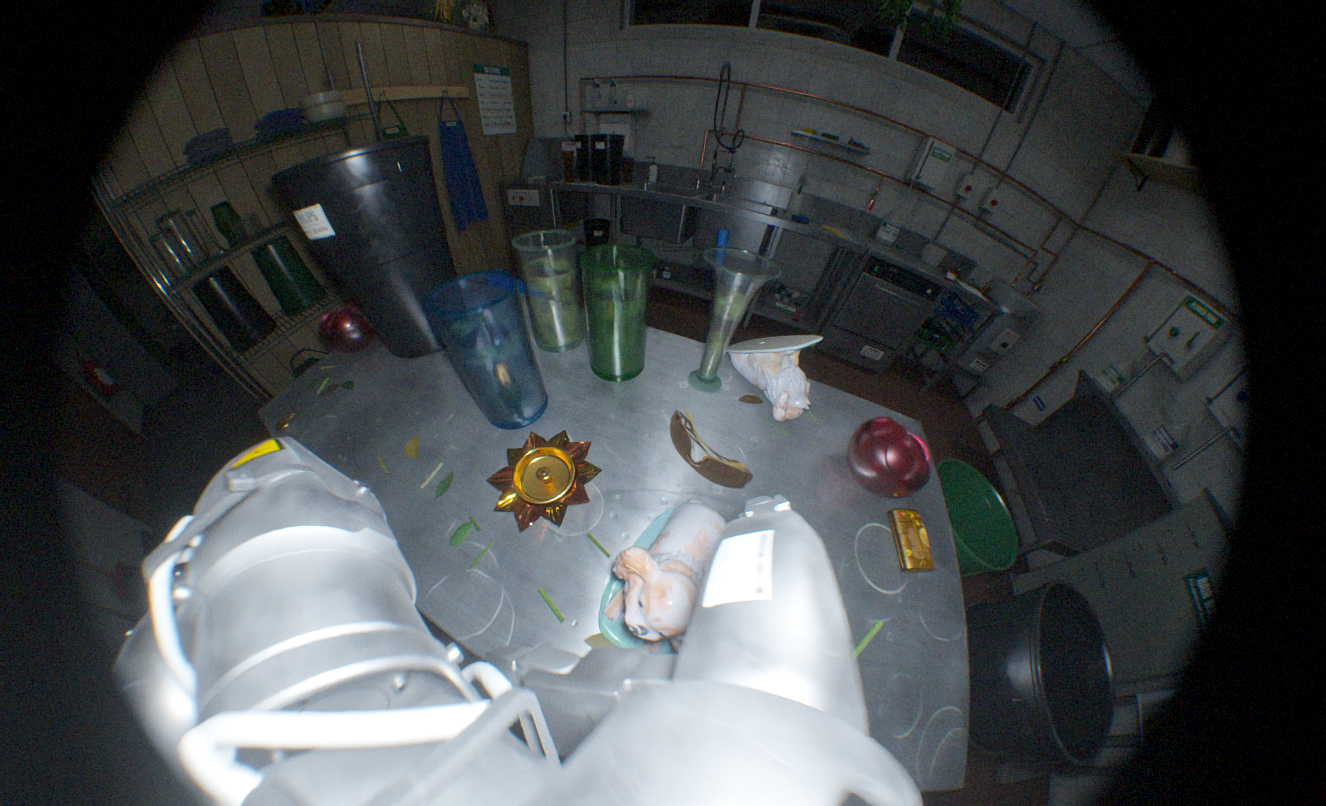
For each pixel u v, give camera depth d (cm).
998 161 95.1
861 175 148.5
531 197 196.1
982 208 120.0
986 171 103.8
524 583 25.4
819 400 47.4
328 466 8.9
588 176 192.2
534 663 7.2
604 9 116.5
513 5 118.3
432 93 113.0
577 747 5.3
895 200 148.8
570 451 33.6
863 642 22.1
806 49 105.7
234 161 46.2
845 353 194.7
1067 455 89.7
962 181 115.0
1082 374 80.5
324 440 32.4
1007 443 107.9
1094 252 73.9
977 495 43.8
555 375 45.9
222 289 55.0
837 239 143.7
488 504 30.5
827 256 199.7
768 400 46.1
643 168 202.8
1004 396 148.8
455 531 27.7
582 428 39.2
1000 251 129.6
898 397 183.3
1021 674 13.6
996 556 34.6
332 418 35.2
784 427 42.4
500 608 23.4
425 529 27.3
